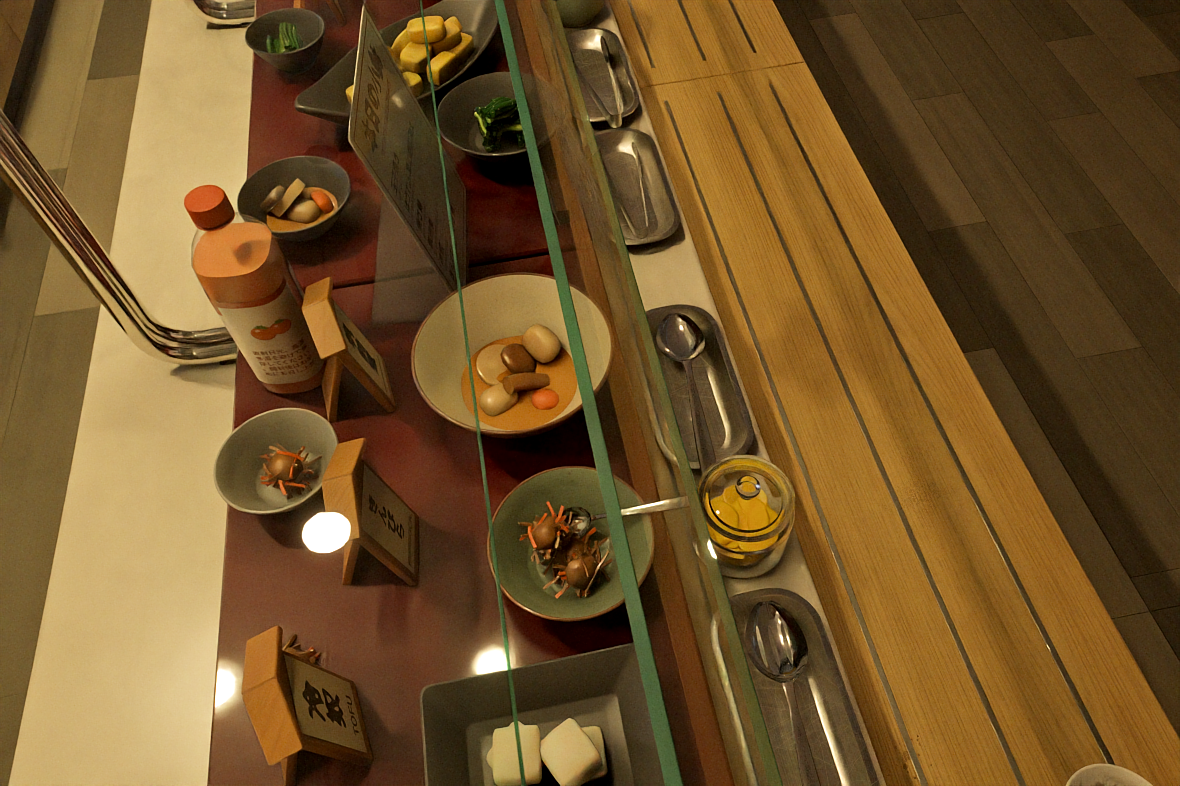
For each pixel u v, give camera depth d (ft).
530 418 2.591
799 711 2.414
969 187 7.314
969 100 7.950
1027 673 2.622
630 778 2.070
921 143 7.646
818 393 3.218
